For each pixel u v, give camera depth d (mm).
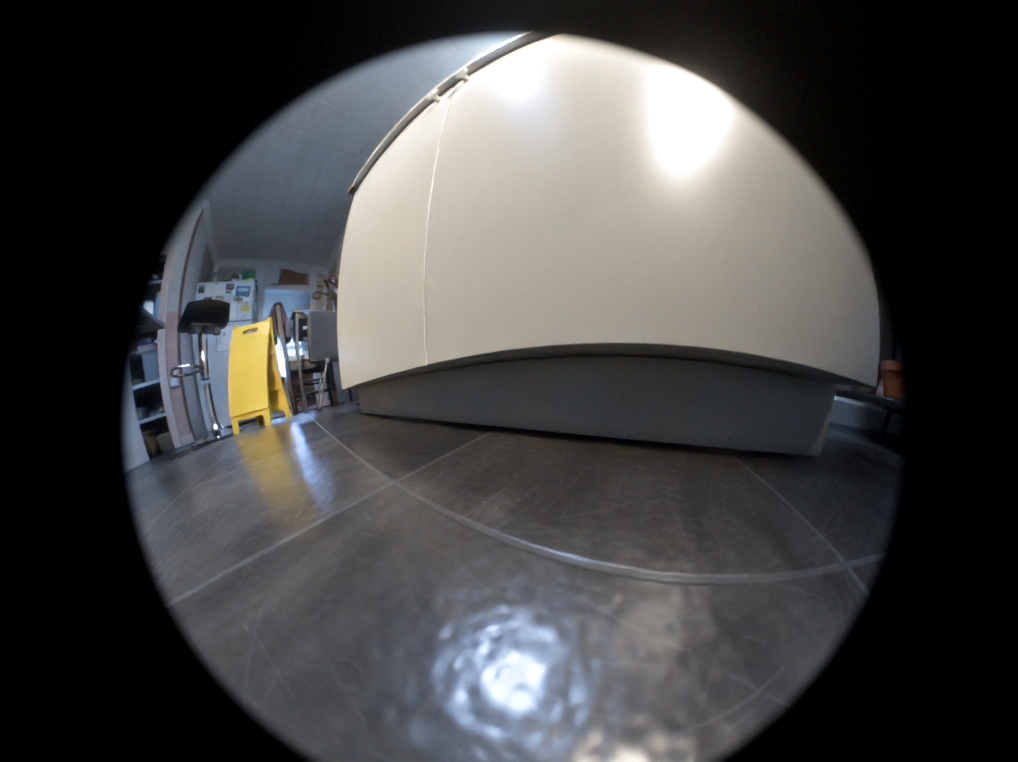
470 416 244
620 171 52
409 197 136
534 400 195
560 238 96
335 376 1881
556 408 186
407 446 181
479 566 56
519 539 69
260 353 430
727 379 99
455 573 52
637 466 117
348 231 247
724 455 107
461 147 81
